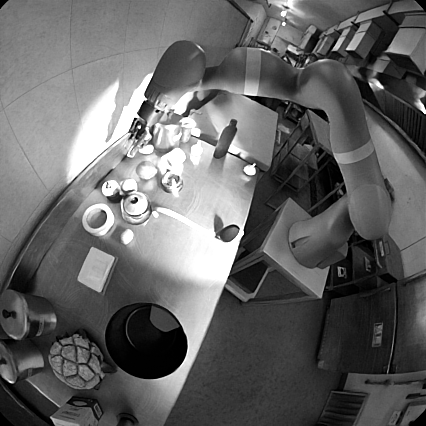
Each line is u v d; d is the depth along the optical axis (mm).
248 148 952
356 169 343
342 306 1169
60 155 350
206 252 565
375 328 691
